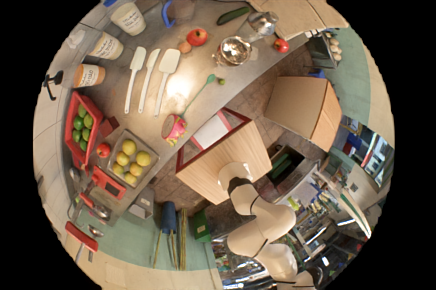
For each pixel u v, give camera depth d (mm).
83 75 116
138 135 379
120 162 367
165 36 238
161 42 247
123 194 472
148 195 1380
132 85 288
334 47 356
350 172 1419
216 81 358
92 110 230
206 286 768
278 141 1677
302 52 1010
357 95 554
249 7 200
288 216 238
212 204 1722
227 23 248
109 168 398
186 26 233
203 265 1220
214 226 1387
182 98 361
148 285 353
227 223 1301
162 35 232
